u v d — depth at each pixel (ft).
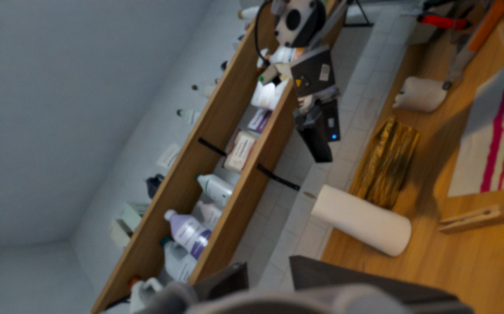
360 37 2.544
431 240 0.695
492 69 0.773
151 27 3.625
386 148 1.221
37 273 2.843
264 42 2.703
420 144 1.149
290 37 0.649
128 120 3.911
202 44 4.124
